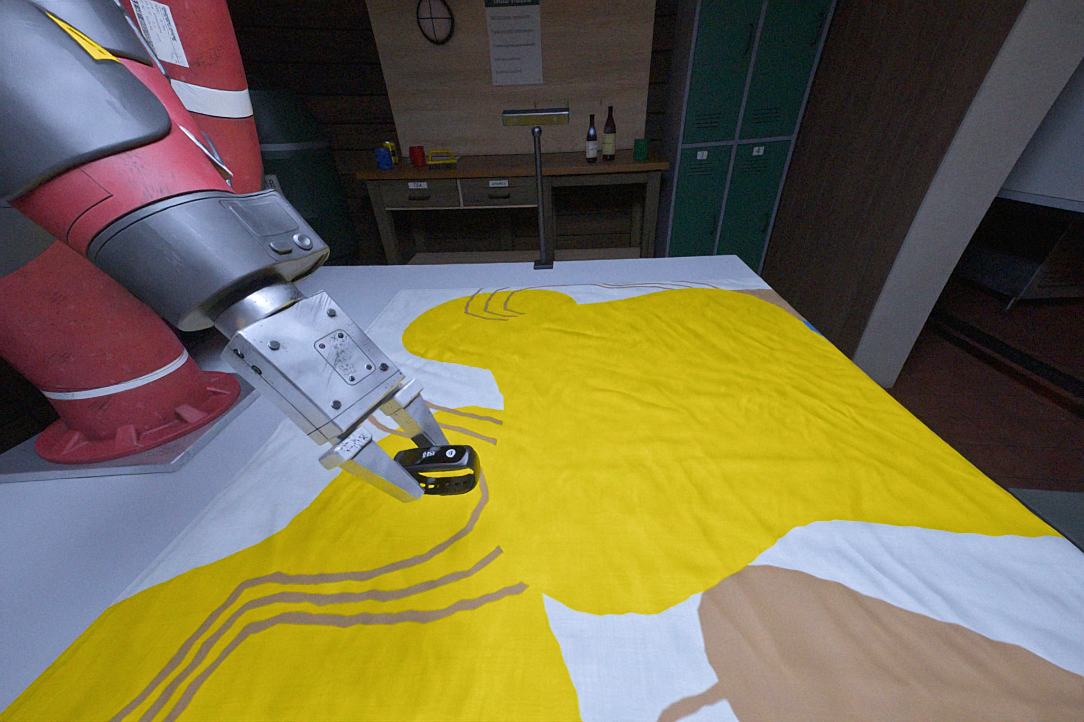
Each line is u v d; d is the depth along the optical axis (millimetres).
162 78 396
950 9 1576
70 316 570
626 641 415
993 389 1997
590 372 798
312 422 299
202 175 277
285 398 295
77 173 244
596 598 447
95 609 482
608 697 381
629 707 376
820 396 714
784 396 714
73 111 243
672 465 593
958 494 552
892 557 483
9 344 570
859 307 1911
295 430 692
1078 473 1614
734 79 2213
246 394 756
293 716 387
